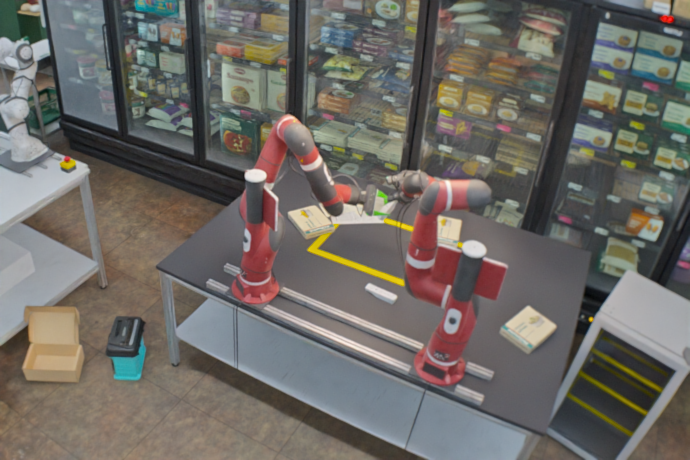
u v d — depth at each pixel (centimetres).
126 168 517.7
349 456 271.8
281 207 328.2
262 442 283.0
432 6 286.5
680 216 247.3
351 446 276.8
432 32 293.0
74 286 361.9
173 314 308.6
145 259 412.7
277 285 267.5
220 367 327.3
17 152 346.4
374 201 271.8
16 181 334.2
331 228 304.9
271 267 258.1
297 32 342.9
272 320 255.8
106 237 436.2
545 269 269.3
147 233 438.4
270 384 287.8
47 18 473.5
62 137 577.5
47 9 469.6
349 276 276.6
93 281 394.7
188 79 405.7
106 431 292.1
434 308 254.1
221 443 283.8
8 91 534.0
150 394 312.6
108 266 407.6
